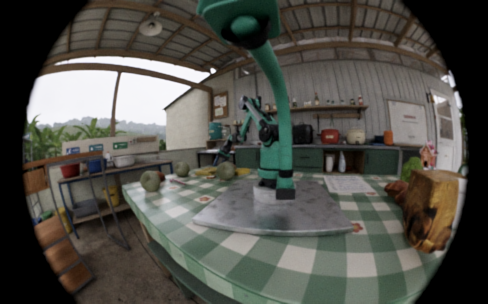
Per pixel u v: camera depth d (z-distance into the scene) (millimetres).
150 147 2025
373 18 574
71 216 678
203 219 308
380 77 1306
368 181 496
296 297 107
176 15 981
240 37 90
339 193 432
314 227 245
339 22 1103
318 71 1938
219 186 627
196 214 362
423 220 58
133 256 751
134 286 446
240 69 2782
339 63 1687
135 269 615
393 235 141
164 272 652
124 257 691
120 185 1559
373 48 1169
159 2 625
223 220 306
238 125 2927
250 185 575
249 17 72
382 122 1478
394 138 1369
